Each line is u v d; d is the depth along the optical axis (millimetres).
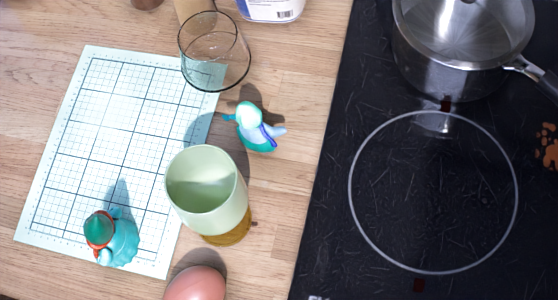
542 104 776
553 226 713
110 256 707
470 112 782
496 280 696
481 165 753
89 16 907
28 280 756
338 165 771
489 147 761
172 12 893
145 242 759
